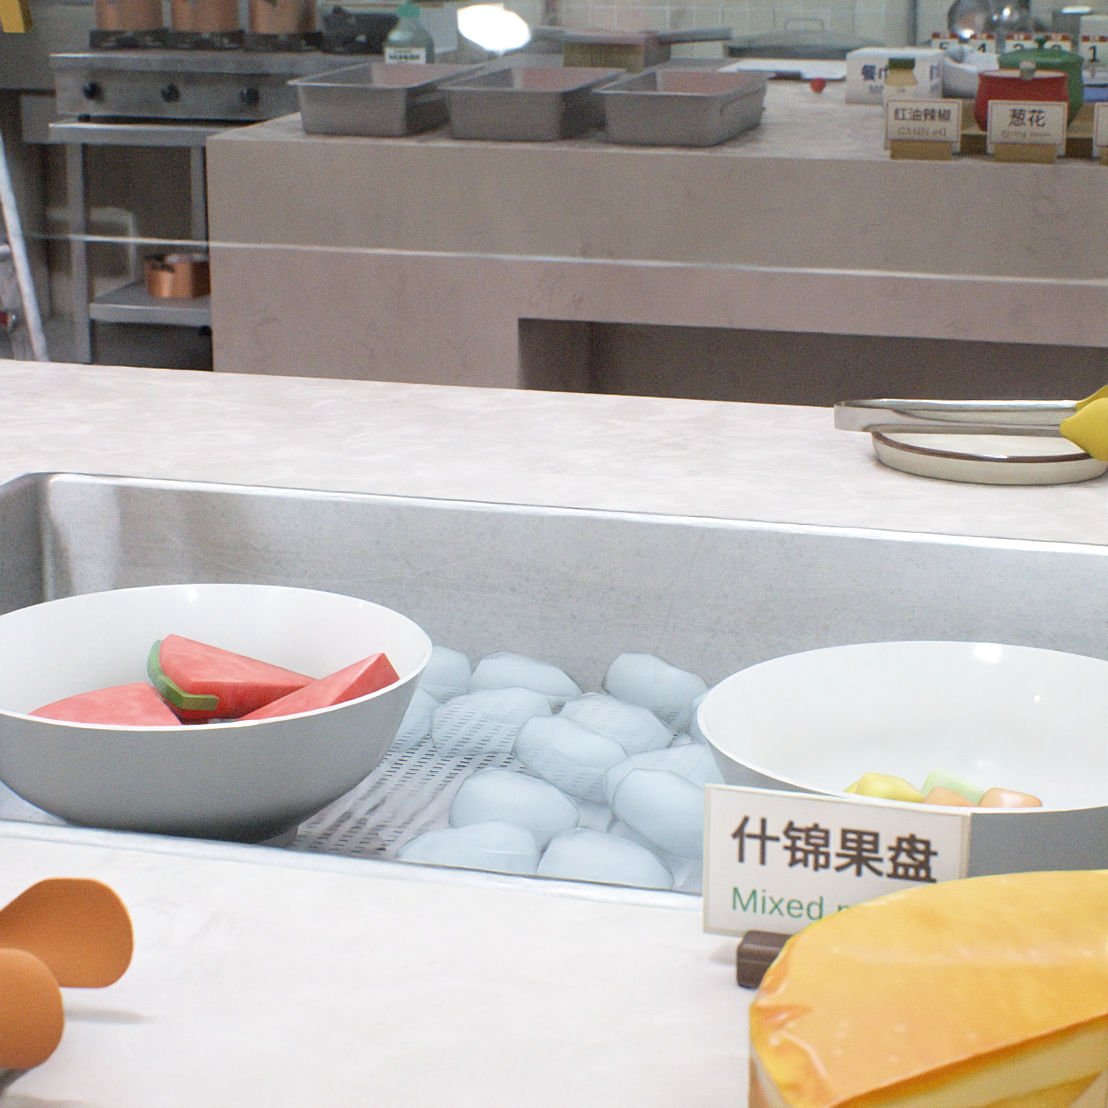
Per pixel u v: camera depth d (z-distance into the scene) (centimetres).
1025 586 147.8
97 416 179.7
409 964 93.2
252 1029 88.2
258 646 143.4
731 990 91.1
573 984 91.6
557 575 155.2
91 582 163.7
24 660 138.8
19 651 138.7
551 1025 88.5
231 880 100.6
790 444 171.6
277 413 180.6
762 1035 76.1
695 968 92.9
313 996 90.7
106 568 163.2
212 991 91.0
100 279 716.6
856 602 150.7
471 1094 83.7
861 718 133.0
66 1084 84.3
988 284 318.1
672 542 152.8
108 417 179.4
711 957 93.8
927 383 359.7
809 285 324.0
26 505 161.3
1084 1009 75.7
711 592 152.9
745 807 91.0
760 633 152.7
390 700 127.7
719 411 181.2
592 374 371.7
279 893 99.4
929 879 89.6
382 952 94.2
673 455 168.6
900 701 133.6
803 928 91.5
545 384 349.4
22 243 500.7
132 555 162.5
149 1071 85.2
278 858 102.6
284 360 345.3
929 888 85.9
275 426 176.7
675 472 164.1
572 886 99.6
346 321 341.6
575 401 184.4
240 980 91.9
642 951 94.3
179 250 708.2
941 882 89.5
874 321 322.9
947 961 79.3
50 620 140.7
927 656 134.0
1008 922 82.2
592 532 154.0
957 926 82.1
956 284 319.1
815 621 151.6
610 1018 89.0
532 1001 90.3
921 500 157.3
